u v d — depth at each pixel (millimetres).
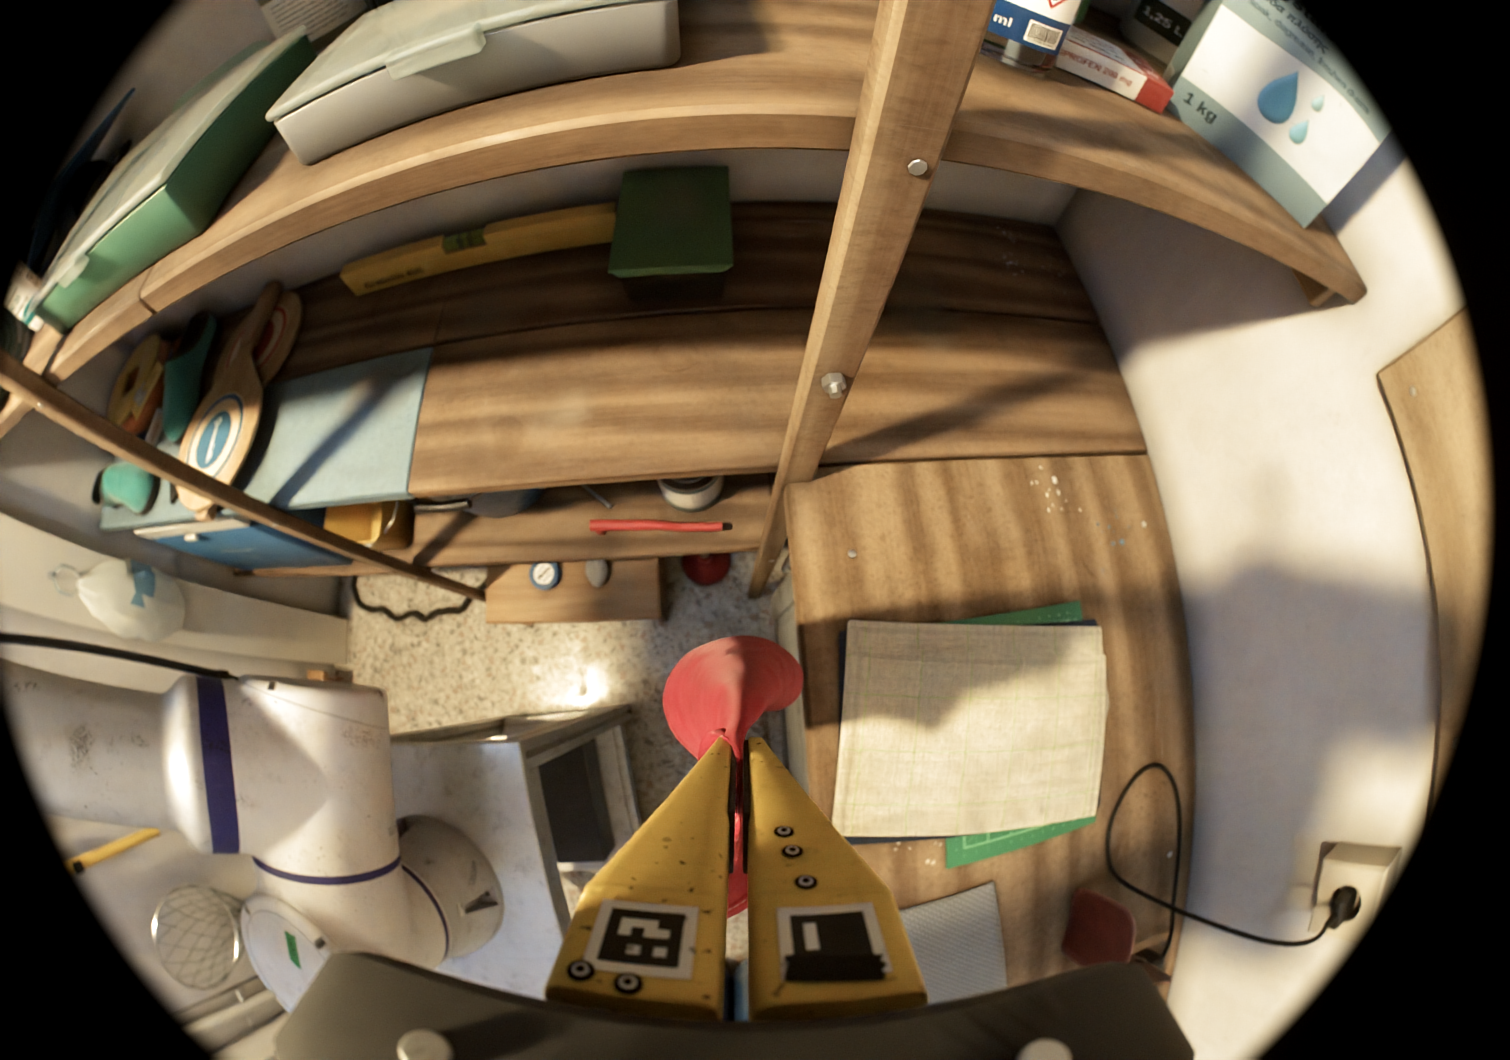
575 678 1245
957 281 574
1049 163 165
